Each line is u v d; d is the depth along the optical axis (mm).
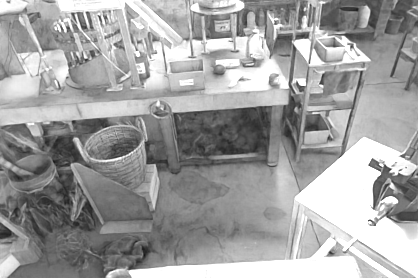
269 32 2333
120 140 2073
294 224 1123
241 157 2323
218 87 1976
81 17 1951
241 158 2327
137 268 1760
